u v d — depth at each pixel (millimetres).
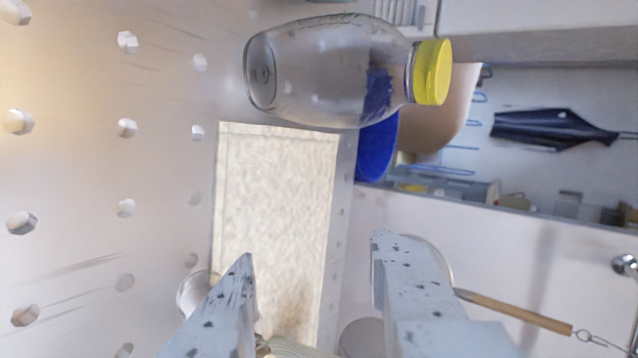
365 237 904
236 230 293
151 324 240
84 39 176
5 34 150
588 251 655
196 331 72
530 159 2840
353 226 921
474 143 3056
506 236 728
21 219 176
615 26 707
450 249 791
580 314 670
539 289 703
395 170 3017
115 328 217
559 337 691
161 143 223
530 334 718
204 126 251
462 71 1399
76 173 183
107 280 207
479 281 763
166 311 249
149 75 209
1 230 160
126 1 191
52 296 183
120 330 220
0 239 160
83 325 200
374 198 882
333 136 413
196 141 248
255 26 278
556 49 898
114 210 204
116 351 220
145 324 235
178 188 240
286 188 346
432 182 2594
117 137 199
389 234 108
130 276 226
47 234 176
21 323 177
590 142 2623
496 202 2385
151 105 213
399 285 81
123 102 198
